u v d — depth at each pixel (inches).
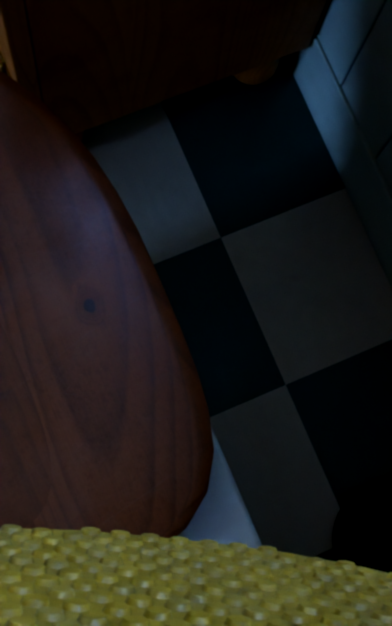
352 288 47.70
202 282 47.02
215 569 4.72
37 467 27.21
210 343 46.54
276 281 47.39
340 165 47.90
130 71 39.72
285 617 4.05
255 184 48.15
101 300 28.25
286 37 43.12
